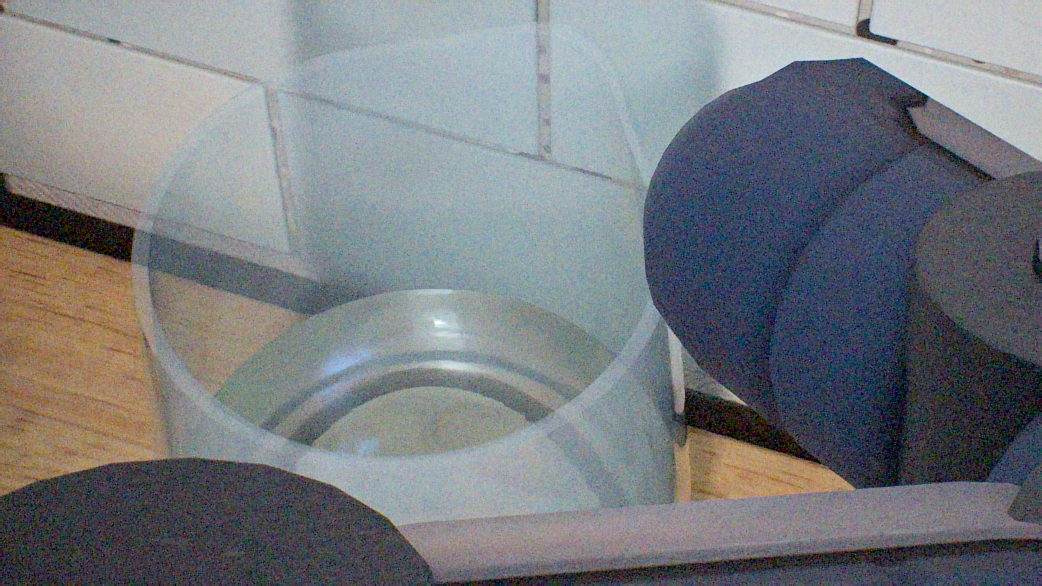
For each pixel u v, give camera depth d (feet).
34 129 2.180
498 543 0.205
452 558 0.202
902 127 0.329
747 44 1.772
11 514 0.204
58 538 0.201
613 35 1.814
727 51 1.786
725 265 0.327
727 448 2.105
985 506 0.210
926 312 0.292
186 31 1.989
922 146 0.325
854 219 0.315
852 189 0.321
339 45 1.935
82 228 2.338
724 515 0.209
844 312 0.311
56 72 2.098
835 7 1.711
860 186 0.320
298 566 0.198
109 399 2.126
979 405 0.287
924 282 0.294
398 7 1.873
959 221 0.306
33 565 0.198
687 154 0.339
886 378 0.306
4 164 2.243
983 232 0.303
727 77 1.808
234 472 0.209
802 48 1.756
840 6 1.708
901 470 0.309
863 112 0.332
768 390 0.330
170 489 0.207
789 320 0.318
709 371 0.344
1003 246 0.300
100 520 0.203
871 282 0.309
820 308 0.314
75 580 0.194
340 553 0.200
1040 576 0.198
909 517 0.208
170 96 2.069
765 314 0.323
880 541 0.203
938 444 0.296
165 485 0.207
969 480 0.293
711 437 2.112
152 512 0.204
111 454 2.091
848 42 1.735
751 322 0.324
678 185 0.337
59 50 2.071
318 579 0.197
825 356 0.313
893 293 0.307
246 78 2.020
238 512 0.204
